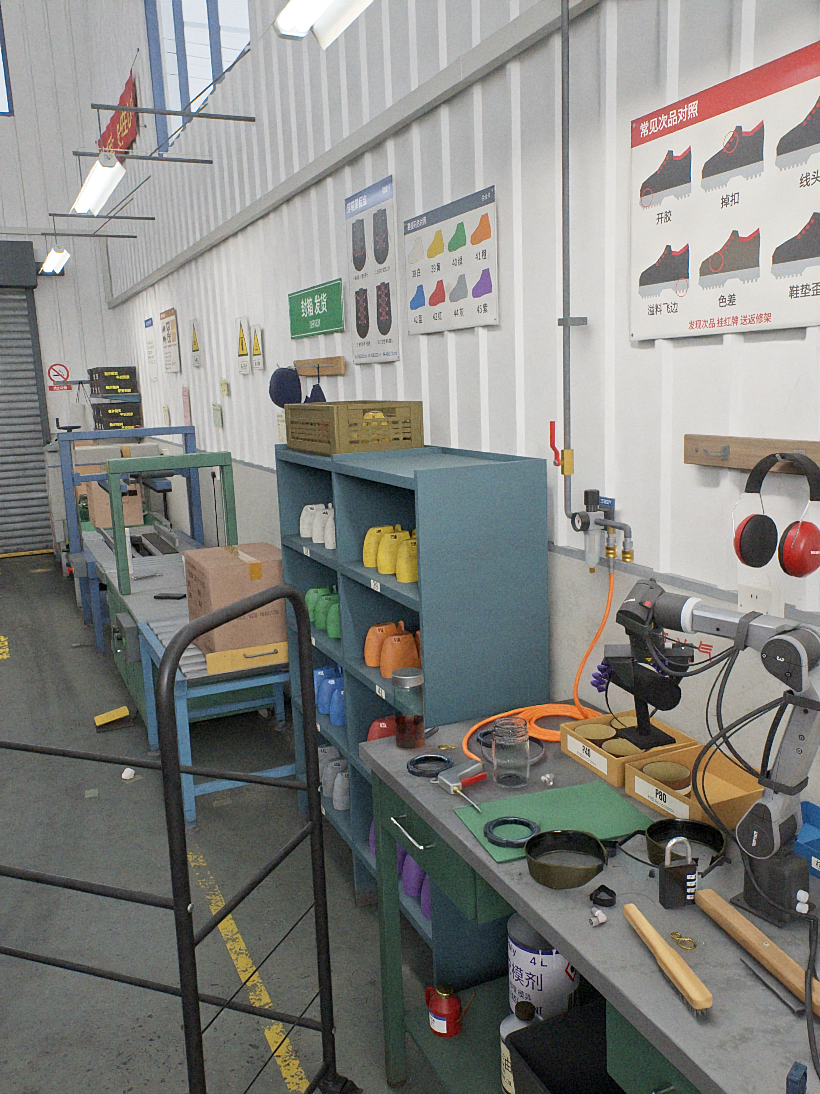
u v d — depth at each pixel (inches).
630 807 69.11
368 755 81.47
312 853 80.87
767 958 49.64
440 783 73.98
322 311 150.70
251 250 185.77
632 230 78.82
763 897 54.69
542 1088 64.39
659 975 50.45
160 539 253.03
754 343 69.00
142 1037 96.33
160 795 151.94
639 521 83.54
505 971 99.46
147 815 145.13
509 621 93.12
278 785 81.10
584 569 91.02
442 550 88.76
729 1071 43.62
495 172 99.36
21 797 153.58
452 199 108.64
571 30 84.94
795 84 62.38
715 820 55.34
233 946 110.78
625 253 81.29
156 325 293.02
